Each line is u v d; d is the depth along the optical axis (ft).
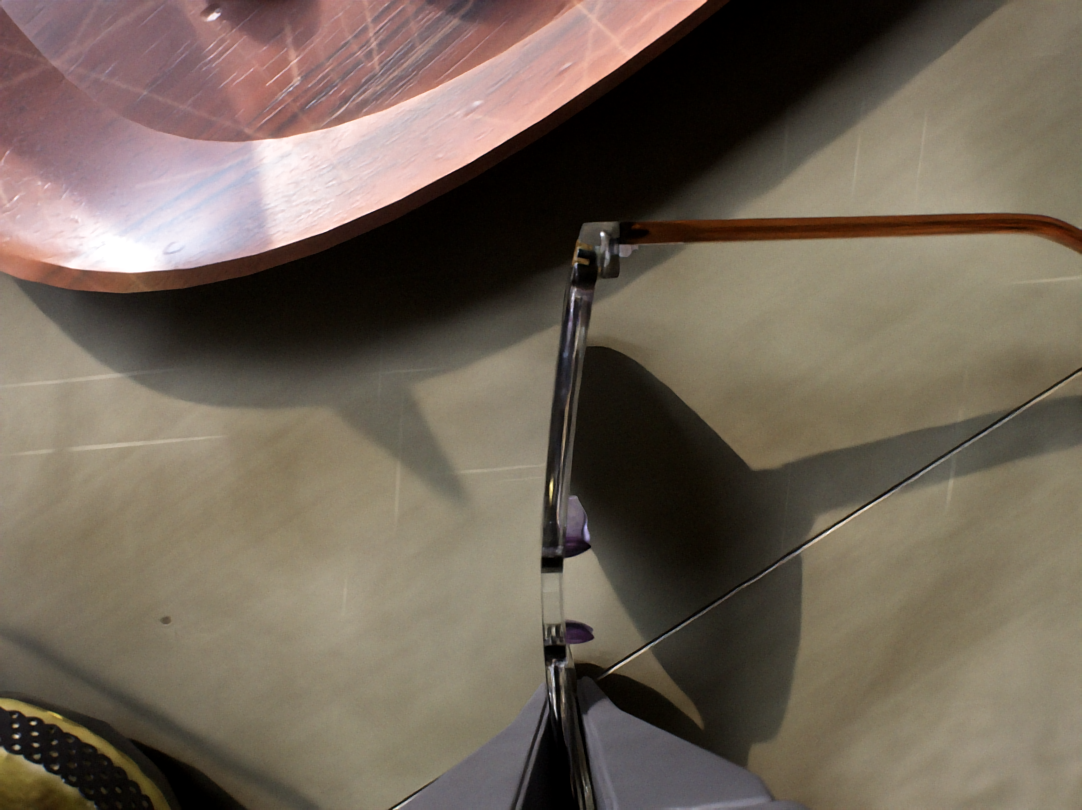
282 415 0.669
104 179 0.607
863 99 0.644
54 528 0.678
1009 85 0.643
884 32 0.640
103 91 0.614
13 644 0.687
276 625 0.685
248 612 0.684
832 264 0.656
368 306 0.661
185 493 0.675
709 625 0.683
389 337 0.663
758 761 0.693
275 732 0.693
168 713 0.692
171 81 0.613
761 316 0.660
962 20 0.638
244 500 0.675
